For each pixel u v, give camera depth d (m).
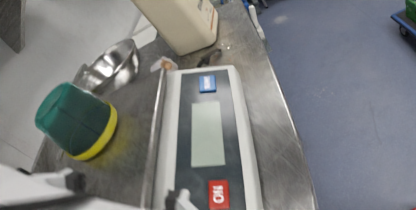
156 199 0.222
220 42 0.492
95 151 0.286
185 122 0.293
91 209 0.095
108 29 1.040
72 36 0.809
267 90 0.333
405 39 1.045
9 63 0.526
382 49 1.138
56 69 0.687
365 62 1.174
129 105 0.342
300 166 0.228
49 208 0.074
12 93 0.508
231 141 0.260
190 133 0.279
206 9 0.514
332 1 1.723
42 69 0.634
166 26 0.476
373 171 0.772
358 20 1.412
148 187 0.220
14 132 0.471
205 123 0.286
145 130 0.280
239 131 0.270
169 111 0.314
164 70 0.365
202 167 0.241
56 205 0.080
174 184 0.229
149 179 0.227
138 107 0.325
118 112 0.346
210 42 0.496
